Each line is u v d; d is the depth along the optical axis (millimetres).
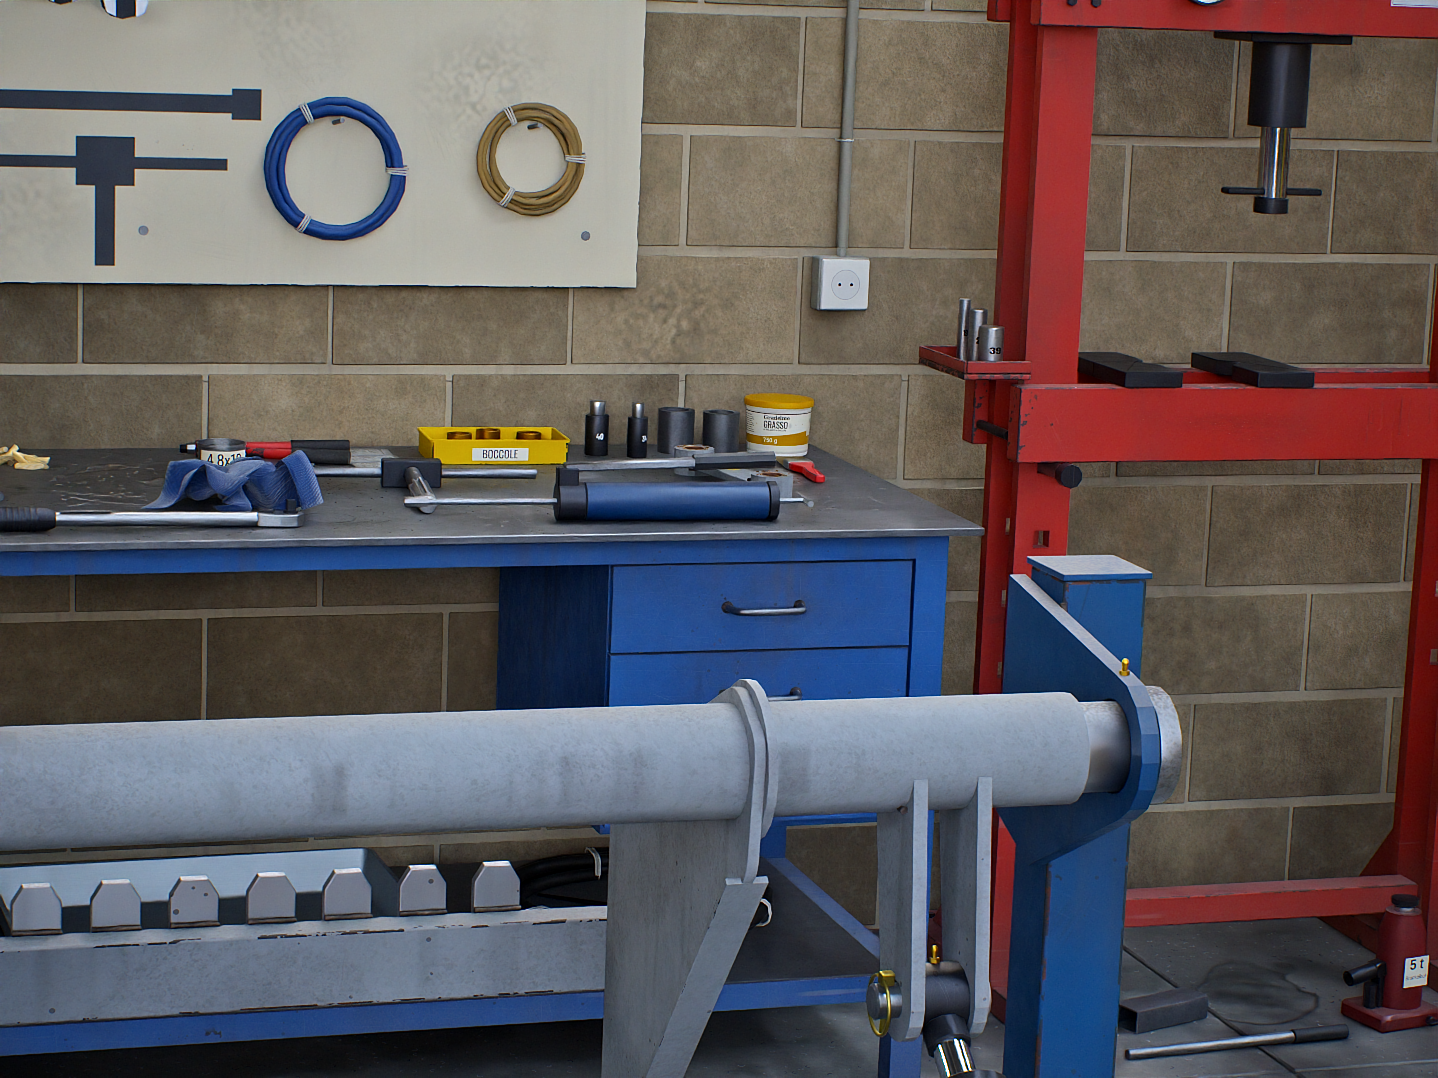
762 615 4651
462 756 2510
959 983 2661
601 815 2561
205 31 5065
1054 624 2833
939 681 4798
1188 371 5352
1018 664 2912
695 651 4691
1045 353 5111
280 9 5093
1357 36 5130
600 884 5295
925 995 2650
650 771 2553
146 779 2435
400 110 5179
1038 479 5148
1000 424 5236
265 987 2911
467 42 5191
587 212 5302
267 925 2933
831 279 5430
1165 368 5167
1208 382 5364
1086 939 2931
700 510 4668
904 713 2635
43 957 2845
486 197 5247
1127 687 2689
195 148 5094
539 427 5262
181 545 4382
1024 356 5106
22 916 2874
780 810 2609
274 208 5148
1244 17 5063
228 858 5126
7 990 2841
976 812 2645
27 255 5047
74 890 5048
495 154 5238
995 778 2645
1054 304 5100
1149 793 2679
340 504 4708
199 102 5082
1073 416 5093
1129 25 5008
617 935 2962
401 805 2499
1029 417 5071
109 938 2877
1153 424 5137
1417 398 5269
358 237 5197
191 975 2889
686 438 5300
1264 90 5187
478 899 2999
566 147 5258
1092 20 4988
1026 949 2957
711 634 4680
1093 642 2780
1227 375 5307
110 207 5071
